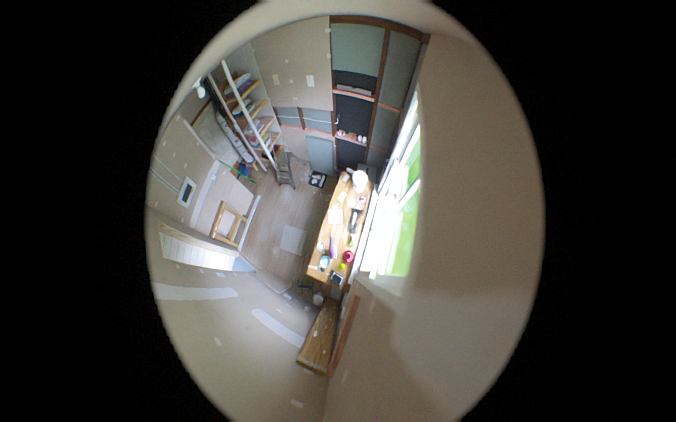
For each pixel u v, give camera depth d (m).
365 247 1.465
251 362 0.410
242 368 0.328
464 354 0.056
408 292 0.227
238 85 0.941
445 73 0.179
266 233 2.364
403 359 0.146
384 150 1.822
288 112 1.767
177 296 0.260
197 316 0.337
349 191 1.718
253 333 0.653
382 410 0.102
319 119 1.773
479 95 0.079
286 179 2.529
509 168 0.051
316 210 2.499
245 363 0.373
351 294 1.143
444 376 0.062
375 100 1.214
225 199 1.853
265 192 2.603
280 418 0.188
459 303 0.097
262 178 2.703
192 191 1.018
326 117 1.707
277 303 1.371
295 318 1.269
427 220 0.240
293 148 2.540
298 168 2.756
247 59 0.797
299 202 2.540
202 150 1.042
